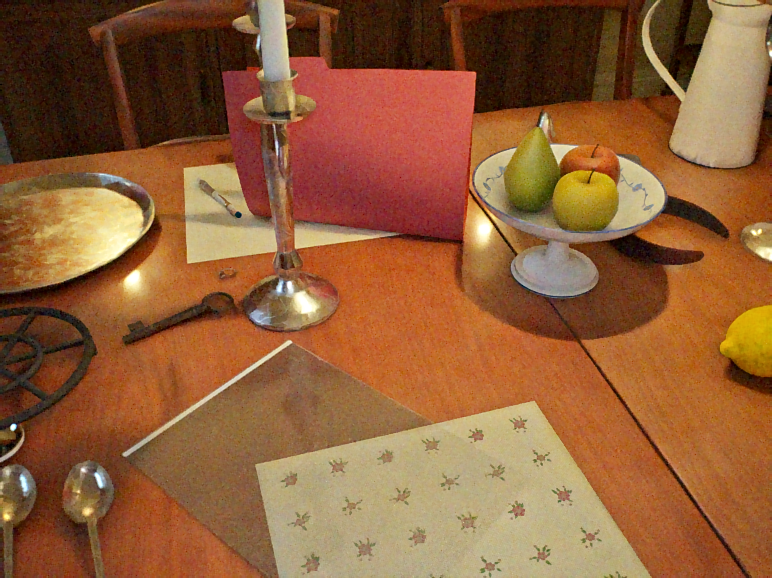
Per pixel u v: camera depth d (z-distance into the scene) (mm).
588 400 722
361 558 577
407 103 880
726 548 584
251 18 662
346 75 866
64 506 604
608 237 757
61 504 621
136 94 2300
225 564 574
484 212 1041
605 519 604
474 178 847
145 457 666
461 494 628
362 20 2343
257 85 872
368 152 907
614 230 748
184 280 901
